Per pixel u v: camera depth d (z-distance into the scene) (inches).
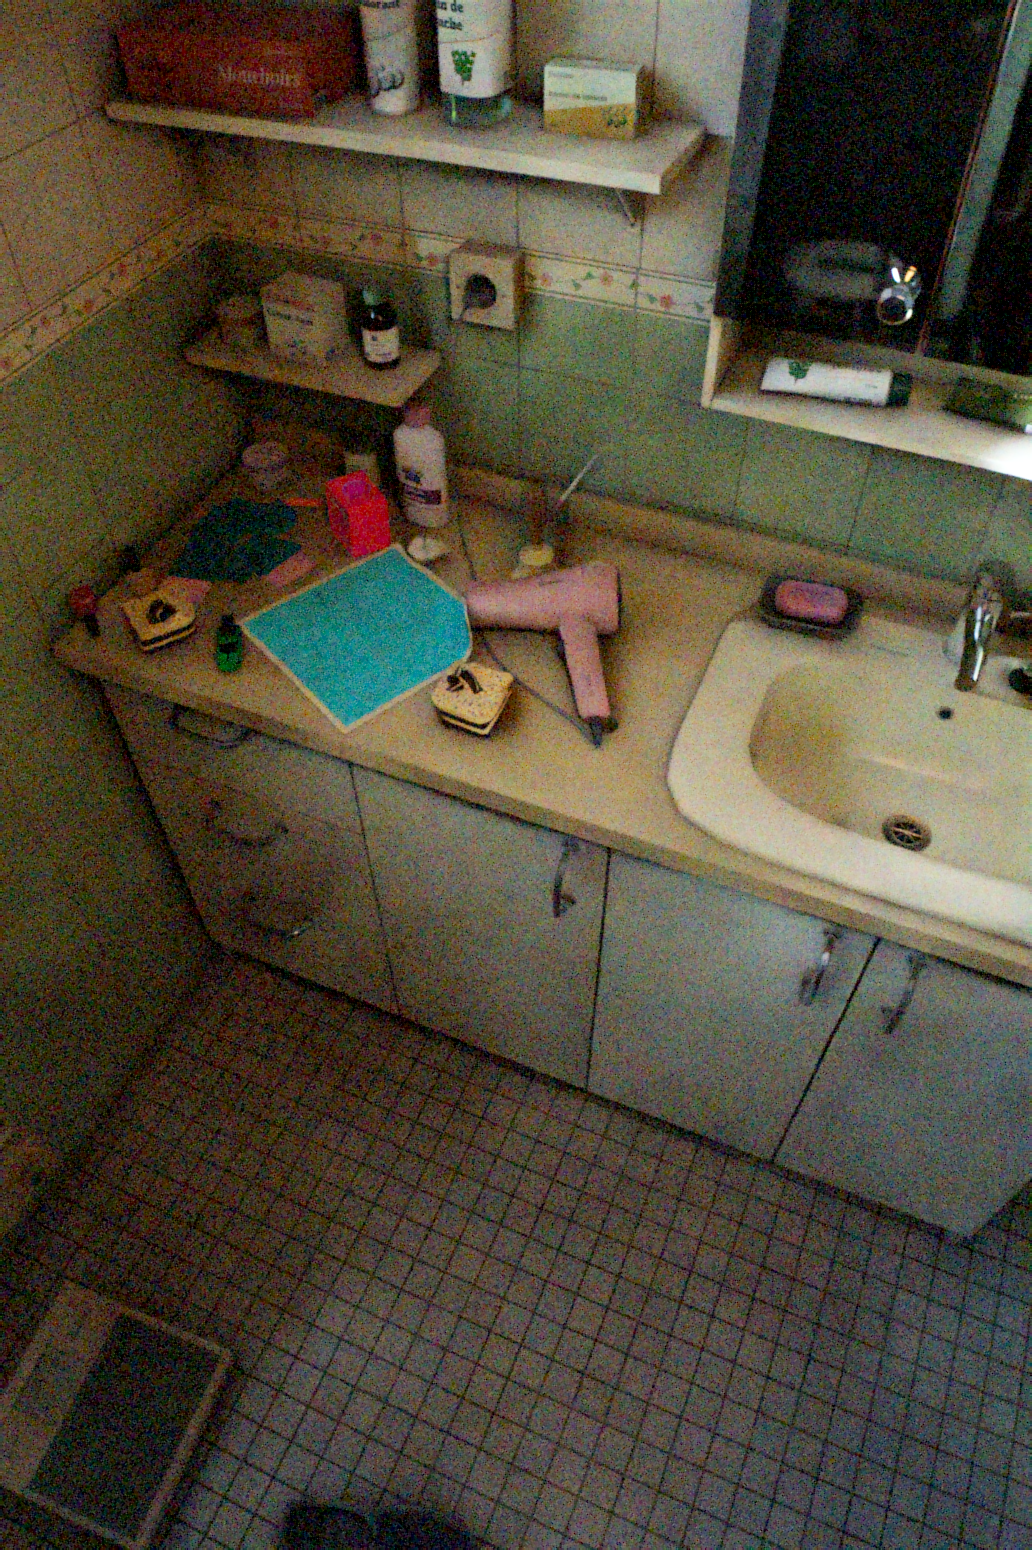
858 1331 61.62
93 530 53.24
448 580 55.02
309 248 52.72
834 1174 62.41
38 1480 55.38
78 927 62.00
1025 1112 49.70
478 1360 61.05
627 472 54.80
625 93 38.94
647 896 49.54
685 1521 55.65
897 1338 61.31
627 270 47.02
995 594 46.34
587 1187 67.50
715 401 43.94
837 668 50.35
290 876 63.11
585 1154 68.90
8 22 39.64
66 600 52.96
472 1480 57.09
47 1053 62.72
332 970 70.59
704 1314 62.46
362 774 51.94
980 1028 46.43
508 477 57.50
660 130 40.87
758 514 53.41
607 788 45.88
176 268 52.88
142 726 57.45
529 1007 62.70
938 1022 47.37
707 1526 55.47
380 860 57.31
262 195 51.60
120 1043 70.01
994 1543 54.51
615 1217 66.25
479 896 55.78
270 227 52.72
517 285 48.76
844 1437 58.05
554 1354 61.20
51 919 59.42
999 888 41.56
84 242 46.83
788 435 49.64
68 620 53.54
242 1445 58.29
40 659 52.50
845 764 52.66
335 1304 63.14
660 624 52.59
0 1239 63.57
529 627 51.12
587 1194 67.22
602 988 57.52
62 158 44.20
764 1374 60.27
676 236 45.07
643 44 40.15
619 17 39.79
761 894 43.45
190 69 42.67
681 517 54.97
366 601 53.92
